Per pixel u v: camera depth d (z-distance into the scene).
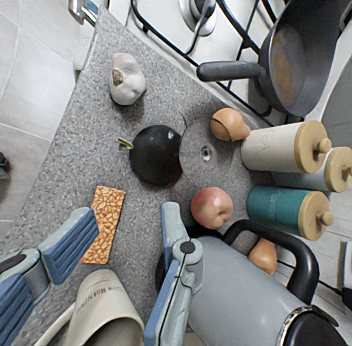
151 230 0.346
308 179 0.432
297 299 0.233
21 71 0.942
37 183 0.257
